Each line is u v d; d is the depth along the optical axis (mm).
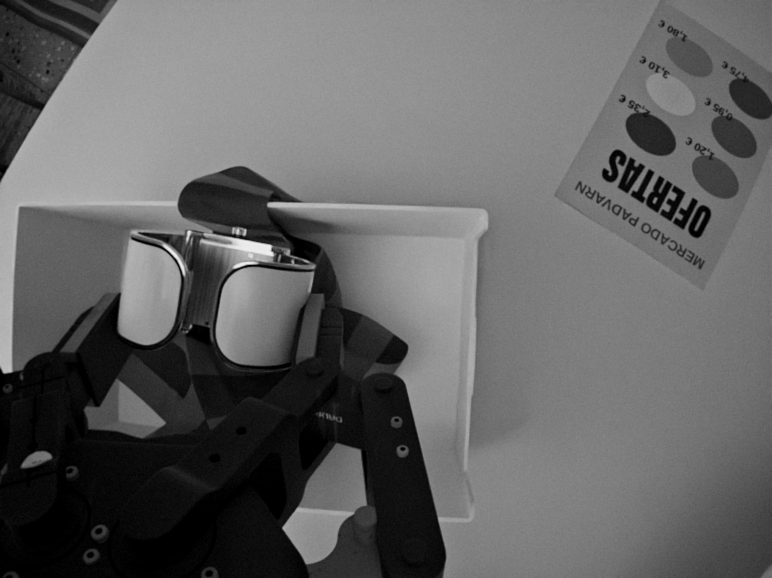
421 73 412
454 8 412
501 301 403
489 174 407
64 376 129
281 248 189
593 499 395
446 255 399
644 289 397
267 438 110
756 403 389
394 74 413
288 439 119
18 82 1220
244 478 104
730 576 385
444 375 397
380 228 361
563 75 406
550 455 398
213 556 89
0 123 1282
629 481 393
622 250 399
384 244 402
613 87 403
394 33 414
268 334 155
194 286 188
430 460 366
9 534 87
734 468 388
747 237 394
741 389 390
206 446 106
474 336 323
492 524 398
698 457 391
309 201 414
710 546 387
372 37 415
